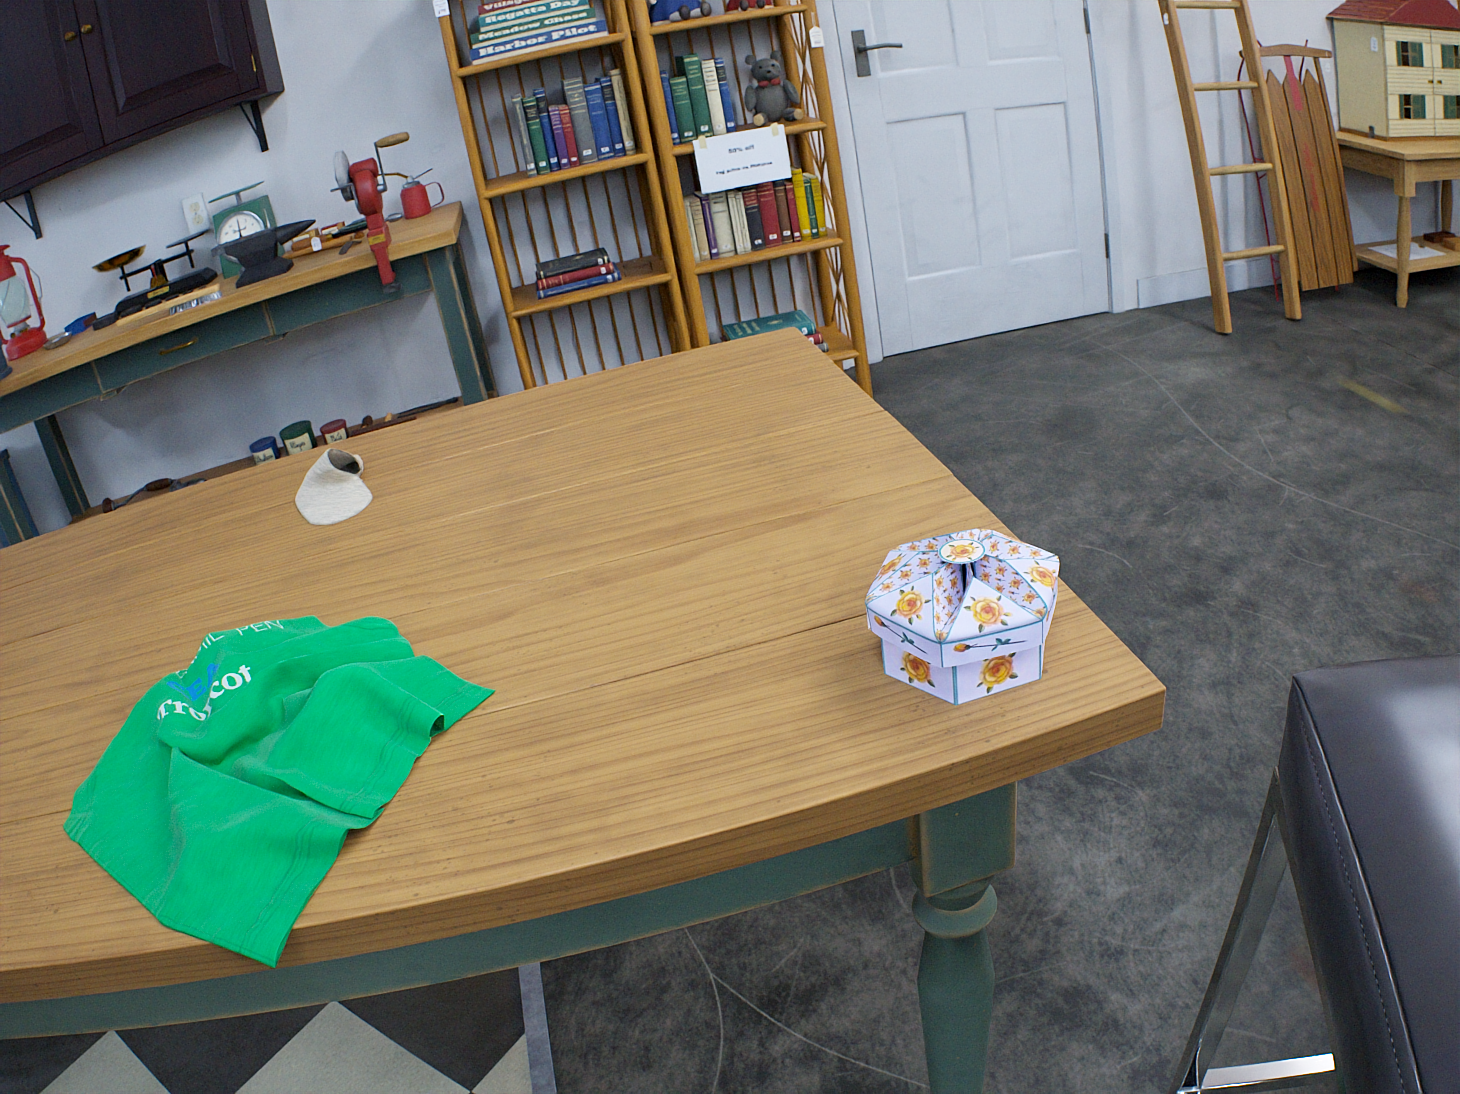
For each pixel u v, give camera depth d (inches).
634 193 113.83
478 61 93.17
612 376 46.91
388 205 107.80
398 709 24.45
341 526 37.39
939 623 21.91
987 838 25.95
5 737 27.65
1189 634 70.19
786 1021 48.57
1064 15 113.62
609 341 121.26
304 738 23.74
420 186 102.75
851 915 54.23
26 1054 48.71
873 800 21.08
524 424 43.36
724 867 21.02
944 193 121.90
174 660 30.40
